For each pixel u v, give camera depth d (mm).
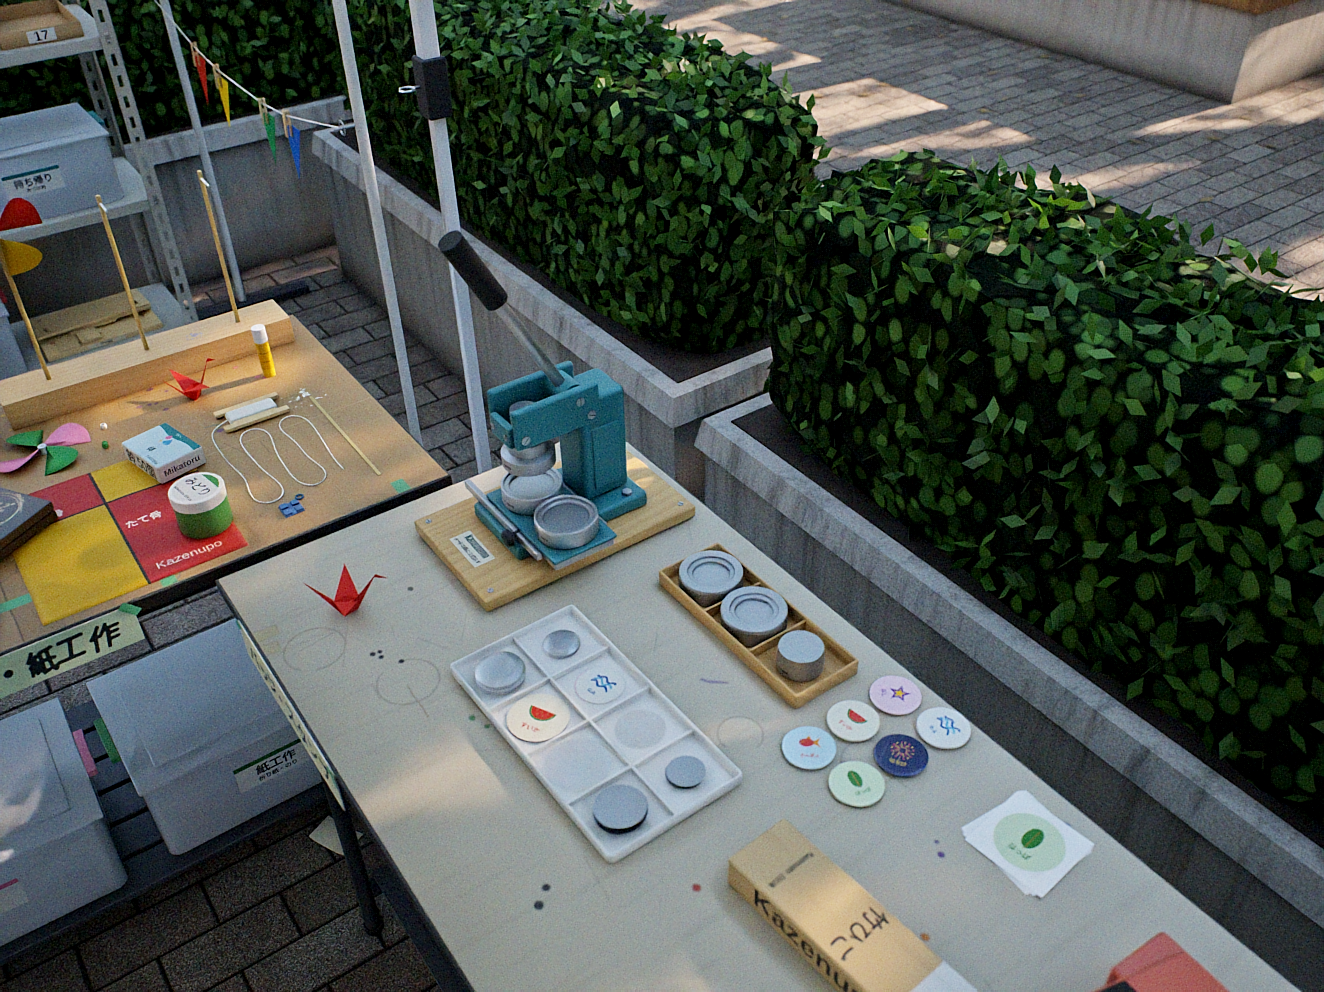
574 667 1369
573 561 1457
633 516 1567
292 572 1523
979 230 1704
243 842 2033
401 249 3222
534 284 2668
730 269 2296
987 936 1094
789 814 1207
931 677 1922
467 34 2570
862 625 2033
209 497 1554
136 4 3276
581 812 1210
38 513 1588
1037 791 1224
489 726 1309
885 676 1348
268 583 1507
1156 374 1454
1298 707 1426
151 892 1957
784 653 1343
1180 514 1472
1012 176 1968
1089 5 5161
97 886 1793
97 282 3525
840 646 1367
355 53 3140
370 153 2232
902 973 1023
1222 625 1470
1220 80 4801
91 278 3510
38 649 1439
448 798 1231
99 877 1787
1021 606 1762
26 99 3221
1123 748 1603
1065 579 1675
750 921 1111
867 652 1389
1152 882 1136
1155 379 1413
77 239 3433
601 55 2426
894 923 1061
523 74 2439
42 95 3254
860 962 1032
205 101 3513
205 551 1560
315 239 3864
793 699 1312
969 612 1787
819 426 2017
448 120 2766
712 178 2132
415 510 1622
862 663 1375
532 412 1419
